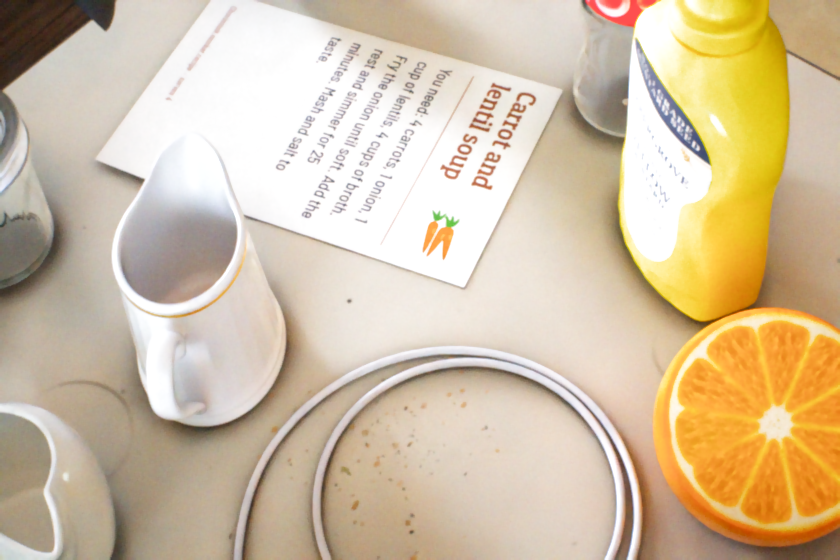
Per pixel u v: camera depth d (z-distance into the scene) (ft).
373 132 2.572
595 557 2.090
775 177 2.024
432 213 2.461
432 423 2.233
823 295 2.320
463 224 2.443
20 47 6.132
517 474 2.174
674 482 1.963
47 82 2.696
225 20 2.745
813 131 2.514
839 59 3.918
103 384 2.310
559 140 2.537
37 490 2.181
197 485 2.197
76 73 2.704
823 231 2.392
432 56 2.667
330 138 2.570
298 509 2.164
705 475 1.943
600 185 2.475
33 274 2.443
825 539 2.081
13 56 6.104
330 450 2.203
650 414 2.218
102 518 2.004
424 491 2.168
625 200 2.344
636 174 2.254
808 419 1.944
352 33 2.713
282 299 2.382
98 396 2.298
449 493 2.163
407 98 2.612
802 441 1.938
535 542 2.109
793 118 2.534
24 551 1.854
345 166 2.531
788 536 1.915
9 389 2.315
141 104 2.627
